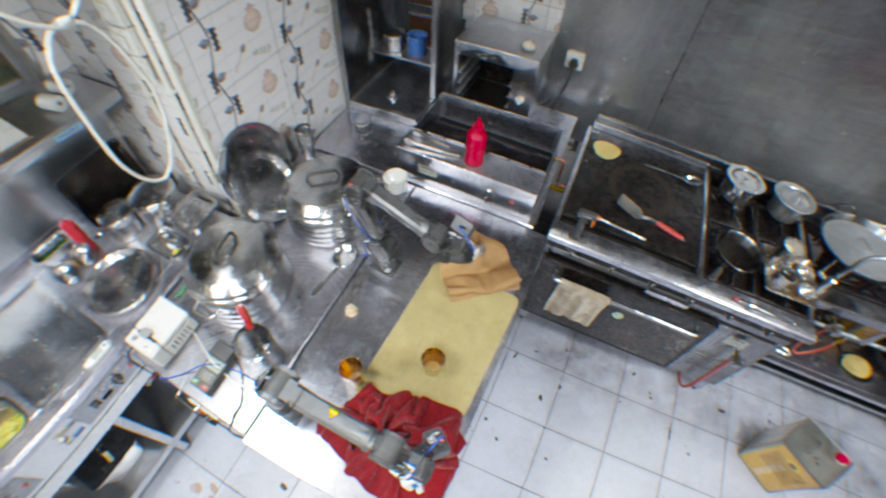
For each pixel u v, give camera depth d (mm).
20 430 1125
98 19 1132
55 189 1513
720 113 1822
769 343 1625
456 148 1736
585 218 1561
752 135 1817
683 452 1971
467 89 2175
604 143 2028
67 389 1200
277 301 1382
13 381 1215
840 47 1407
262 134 1626
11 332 1320
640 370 2243
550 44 1796
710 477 1893
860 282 1798
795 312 1476
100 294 1405
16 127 1199
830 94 1530
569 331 2385
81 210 1521
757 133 1797
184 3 1098
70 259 1512
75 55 1374
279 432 1187
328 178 1521
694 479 1890
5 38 1222
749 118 1767
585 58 1958
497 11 1982
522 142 1988
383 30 2115
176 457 1908
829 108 1567
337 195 1478
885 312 1597
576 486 1890
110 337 1325
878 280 1558
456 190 1783
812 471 1601
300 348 1349
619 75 1940
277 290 1357
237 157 1514
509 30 1859
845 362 2015
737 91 1708
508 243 1616
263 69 1517
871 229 1735
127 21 1024
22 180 1389
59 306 1389
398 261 1558
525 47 1730
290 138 1849
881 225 1764
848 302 1625
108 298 1397
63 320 1357
